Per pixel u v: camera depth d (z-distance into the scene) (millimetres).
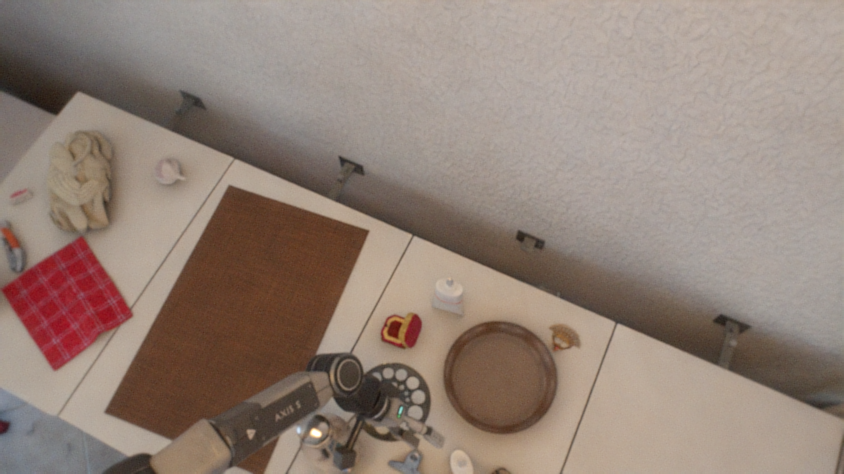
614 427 1153
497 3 844
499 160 1165
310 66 1182
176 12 1232
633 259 1250
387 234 1320
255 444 737
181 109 1518
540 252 1405
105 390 1198
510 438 1149
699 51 764
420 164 1311
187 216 1346
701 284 1215
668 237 1131
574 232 1264
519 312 1245
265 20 1120
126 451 1152
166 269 1297
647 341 1217
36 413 2211
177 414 1175
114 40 1460
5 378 1211
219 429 710
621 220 1152
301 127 1410
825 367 1270
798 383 1382
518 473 1124
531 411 1162
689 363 1198
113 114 1458
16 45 1768
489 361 1201
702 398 1171
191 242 1321
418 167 1326
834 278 1017
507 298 1258
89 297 1267
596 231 1224
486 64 958
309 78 1219
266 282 1279
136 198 1367
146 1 1247
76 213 1287
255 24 1145
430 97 1095
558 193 1170
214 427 716
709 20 722
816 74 718
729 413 1159
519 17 848
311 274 1284
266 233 1324
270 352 1220
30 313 1260
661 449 1135
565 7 799
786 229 968
